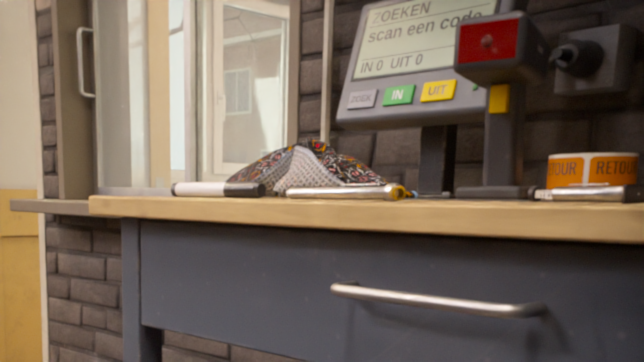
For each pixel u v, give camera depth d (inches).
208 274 31.20
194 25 64.36
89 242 72.57
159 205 31.19
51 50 73.80
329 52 48.90
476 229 21.04
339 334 26.44
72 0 73.33
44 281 79.21
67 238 75.30
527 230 20.02
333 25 48.88
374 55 40.82
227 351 59.68
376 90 40.09
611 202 23.48
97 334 73.02
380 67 40.34
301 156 33.33
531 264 21.27
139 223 34.47
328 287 26.60
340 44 49.04
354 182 33.84
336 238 26.14
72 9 73.42
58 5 72.43
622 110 37.57
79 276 74.57
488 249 22.14
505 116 30.53
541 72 30.07
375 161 48.13
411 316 24.23
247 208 27.47
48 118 75.61
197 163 66.37
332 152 34.18
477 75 29.30
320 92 50.76
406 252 24.14
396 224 22.90
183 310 32.61
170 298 33.19
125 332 35.93
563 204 20.80
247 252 29.40
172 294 33.06
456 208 21.42
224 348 59.82
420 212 22.26
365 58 41.21
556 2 39.24
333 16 48.71
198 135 66.00
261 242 28.80
